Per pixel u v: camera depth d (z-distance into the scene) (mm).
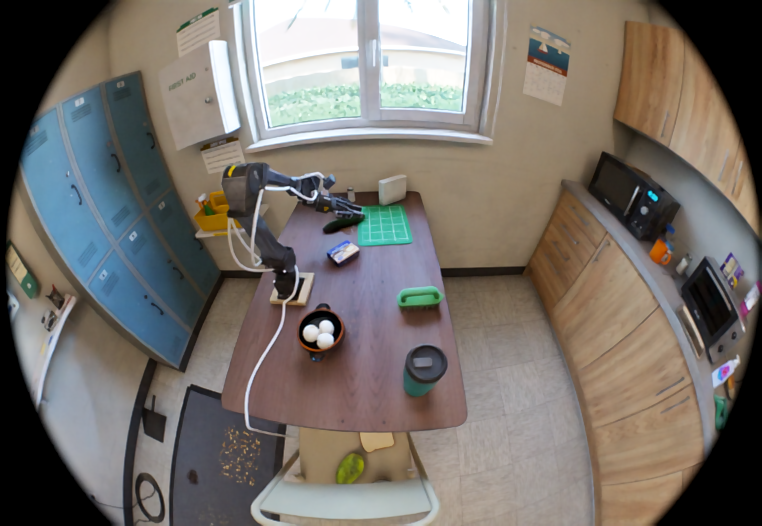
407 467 557
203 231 1082
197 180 1085
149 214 874
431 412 464
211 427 869
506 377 1151
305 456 572
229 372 513
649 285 518
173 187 1057
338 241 914
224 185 405
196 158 982
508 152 1037
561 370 1118
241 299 1587
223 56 584
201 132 762
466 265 1662
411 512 283
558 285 1252
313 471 534
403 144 1042
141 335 769
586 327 952
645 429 338
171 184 1033
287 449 873
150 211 879
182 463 630
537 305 1511
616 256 755
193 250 1318
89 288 441
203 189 1137
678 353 310
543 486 615
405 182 1091
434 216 1354
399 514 280
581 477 563
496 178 1156
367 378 532
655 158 629
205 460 704
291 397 485
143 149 725
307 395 493
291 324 642
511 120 908
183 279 1204
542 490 598
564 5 360
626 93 545
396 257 844
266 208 1232
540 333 1339
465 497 678
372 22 636
